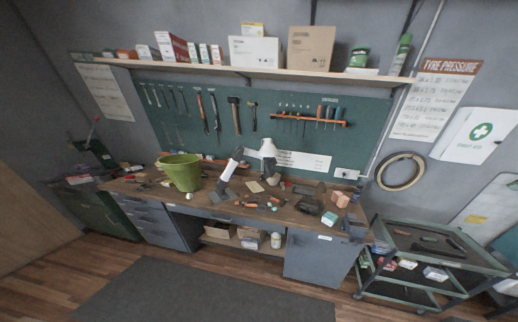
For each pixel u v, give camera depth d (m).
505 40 0.834
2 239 1.326
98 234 1.852
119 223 1.562
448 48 0.890
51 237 1.586
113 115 1.597
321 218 1.103
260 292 1.428
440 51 0.903
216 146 1.543
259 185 1.461
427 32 0.872
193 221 1.599
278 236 1.573
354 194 1.281
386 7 0.850
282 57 1.004
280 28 0.982
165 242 1.604
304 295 1.441
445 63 0.923
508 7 0.774
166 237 1.536
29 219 1.439
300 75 0.930
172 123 1.494
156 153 1.780
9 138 1.281
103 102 1.533
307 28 0.816
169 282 1.436
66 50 1.323
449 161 1.223
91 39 1.235
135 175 1.440
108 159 1.625
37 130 1.403
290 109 1.217
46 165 1.484
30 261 1.486
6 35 1.197
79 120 1.637
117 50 1.101
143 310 1.232
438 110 1.054
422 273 1.239
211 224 1.830
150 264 1.573
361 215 1.180
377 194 1.516
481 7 0.790
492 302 1.538
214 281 1.480
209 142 1.532
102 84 1.428
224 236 1.726
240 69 0.964
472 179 1.265
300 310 1.328
